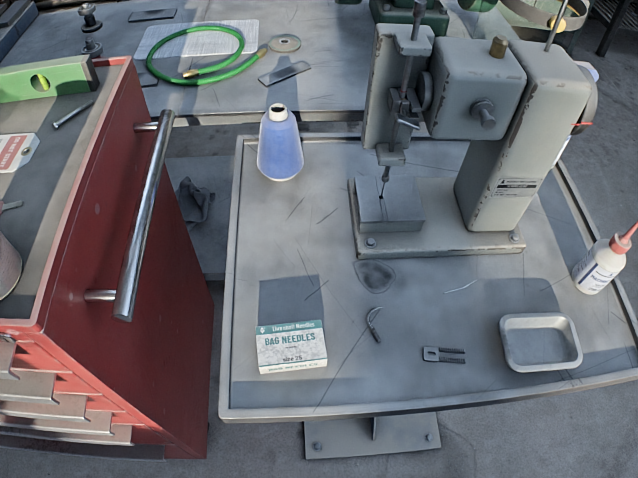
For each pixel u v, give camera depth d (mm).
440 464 1167
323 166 755
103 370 507
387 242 636
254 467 1153
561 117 463
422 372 545
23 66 545
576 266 623
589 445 1182
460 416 1251
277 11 1019
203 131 1964
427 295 612
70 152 510
